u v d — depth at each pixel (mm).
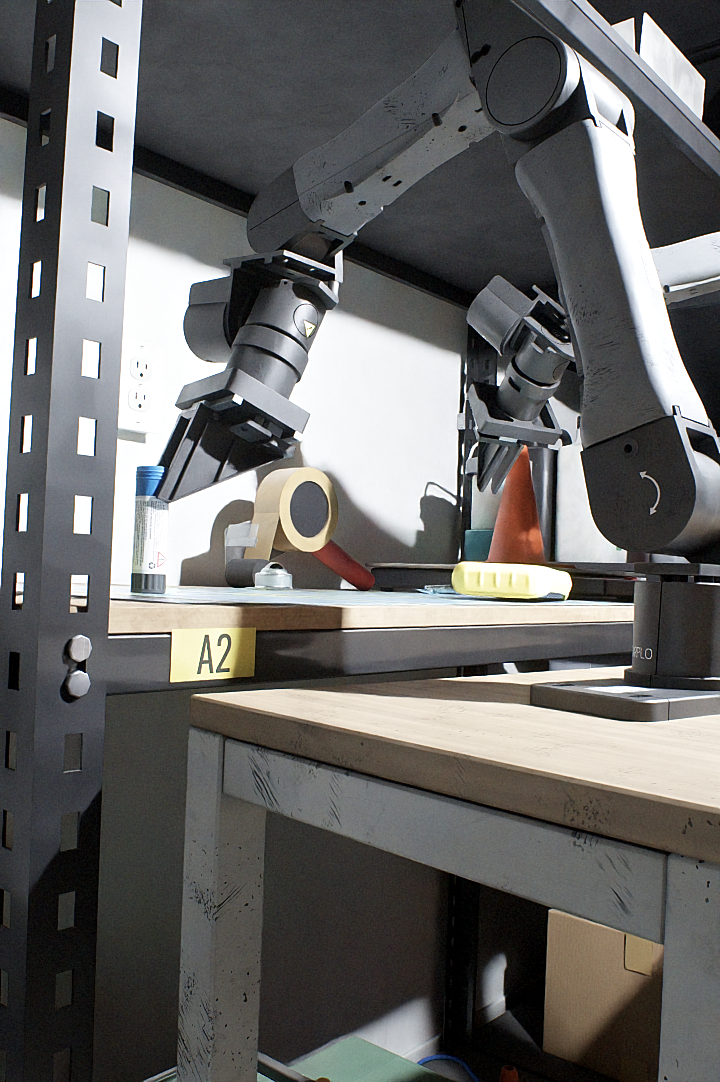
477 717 428
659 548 501
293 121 1075
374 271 1506
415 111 638
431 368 1673
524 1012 1824
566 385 2048
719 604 486
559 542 1696
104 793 1161
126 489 1185
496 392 1086
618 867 287
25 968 425
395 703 466
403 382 1612
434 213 1335
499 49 572
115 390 461
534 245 1446
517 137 569
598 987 1600
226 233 1308
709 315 1639
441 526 1697
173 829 1242
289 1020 1408
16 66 969
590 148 542
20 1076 424
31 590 436
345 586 1501
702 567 487
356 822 376
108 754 1165
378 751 366
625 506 516
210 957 445
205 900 451
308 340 745
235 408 710
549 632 793
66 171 439
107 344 457
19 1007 427
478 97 613
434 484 1681
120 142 462
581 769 314
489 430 1061
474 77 584
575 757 336
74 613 444
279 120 1074
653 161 1139
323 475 1256
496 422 1055
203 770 457
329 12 860
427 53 923
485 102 577
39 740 430
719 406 2447
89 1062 450
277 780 416
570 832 301
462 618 696
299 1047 1424
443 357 1700
